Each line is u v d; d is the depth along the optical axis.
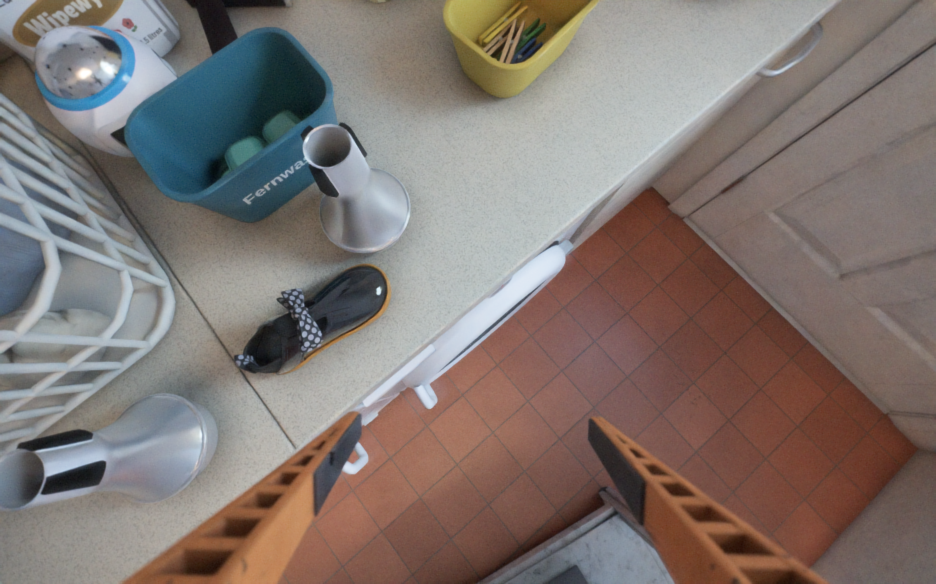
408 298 0.404
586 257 1.351
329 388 0.386
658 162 0.793
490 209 0.423
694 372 1.262
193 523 0.362
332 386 0.386
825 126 0.853
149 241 0.424
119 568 0.355
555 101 0.449
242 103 0.398
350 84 0.460
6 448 0.369
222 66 0.361
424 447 1.229
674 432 1.224
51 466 0.242
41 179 0.385
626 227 1.371
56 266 0.266
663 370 1.265
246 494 0.088
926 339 0.988
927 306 0.938
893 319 1.029
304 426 0.379
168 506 0.366
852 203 0.915
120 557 0.357
